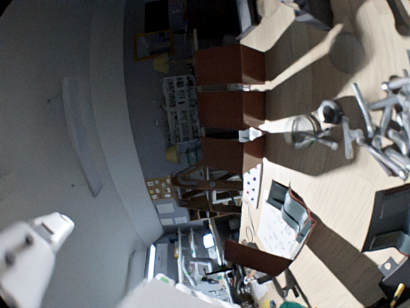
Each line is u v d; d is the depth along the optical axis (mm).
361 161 104
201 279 1738
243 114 258
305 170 212
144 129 2398
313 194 194
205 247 2706
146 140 2477
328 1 59
